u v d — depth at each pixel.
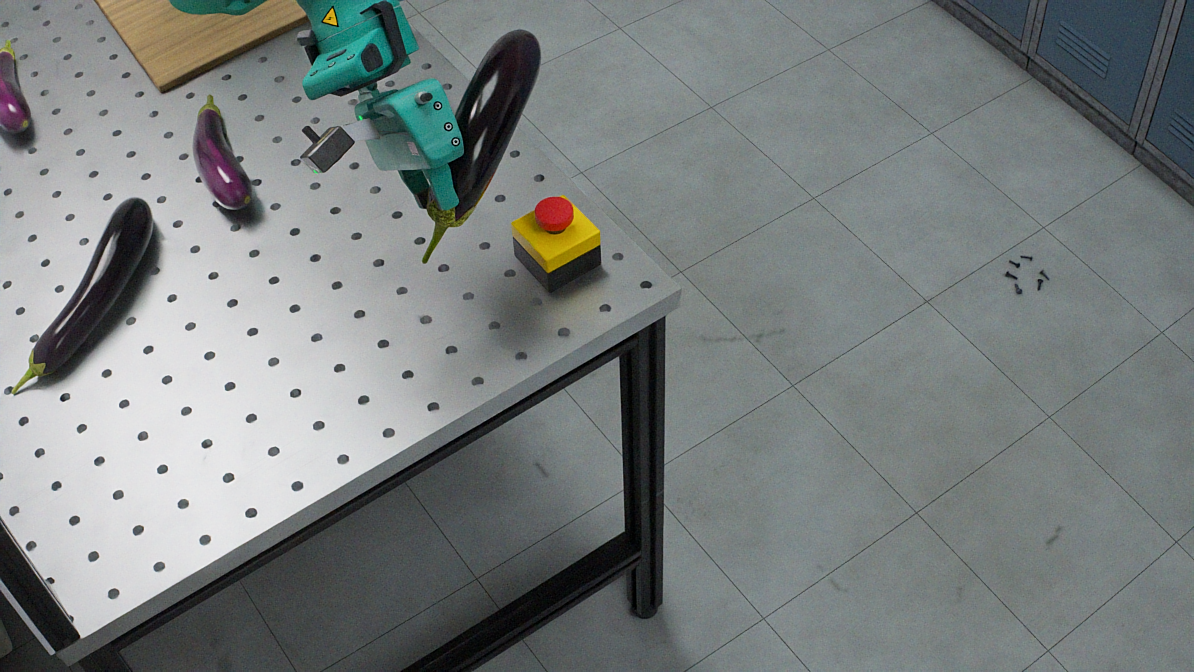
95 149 1.660
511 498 2.203
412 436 1.389
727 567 2.119
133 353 1.462
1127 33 2.466
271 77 1.725
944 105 2.727
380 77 1.272
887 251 2.495
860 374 2.331
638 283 1.501
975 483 2.195
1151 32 2.409
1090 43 2.566
